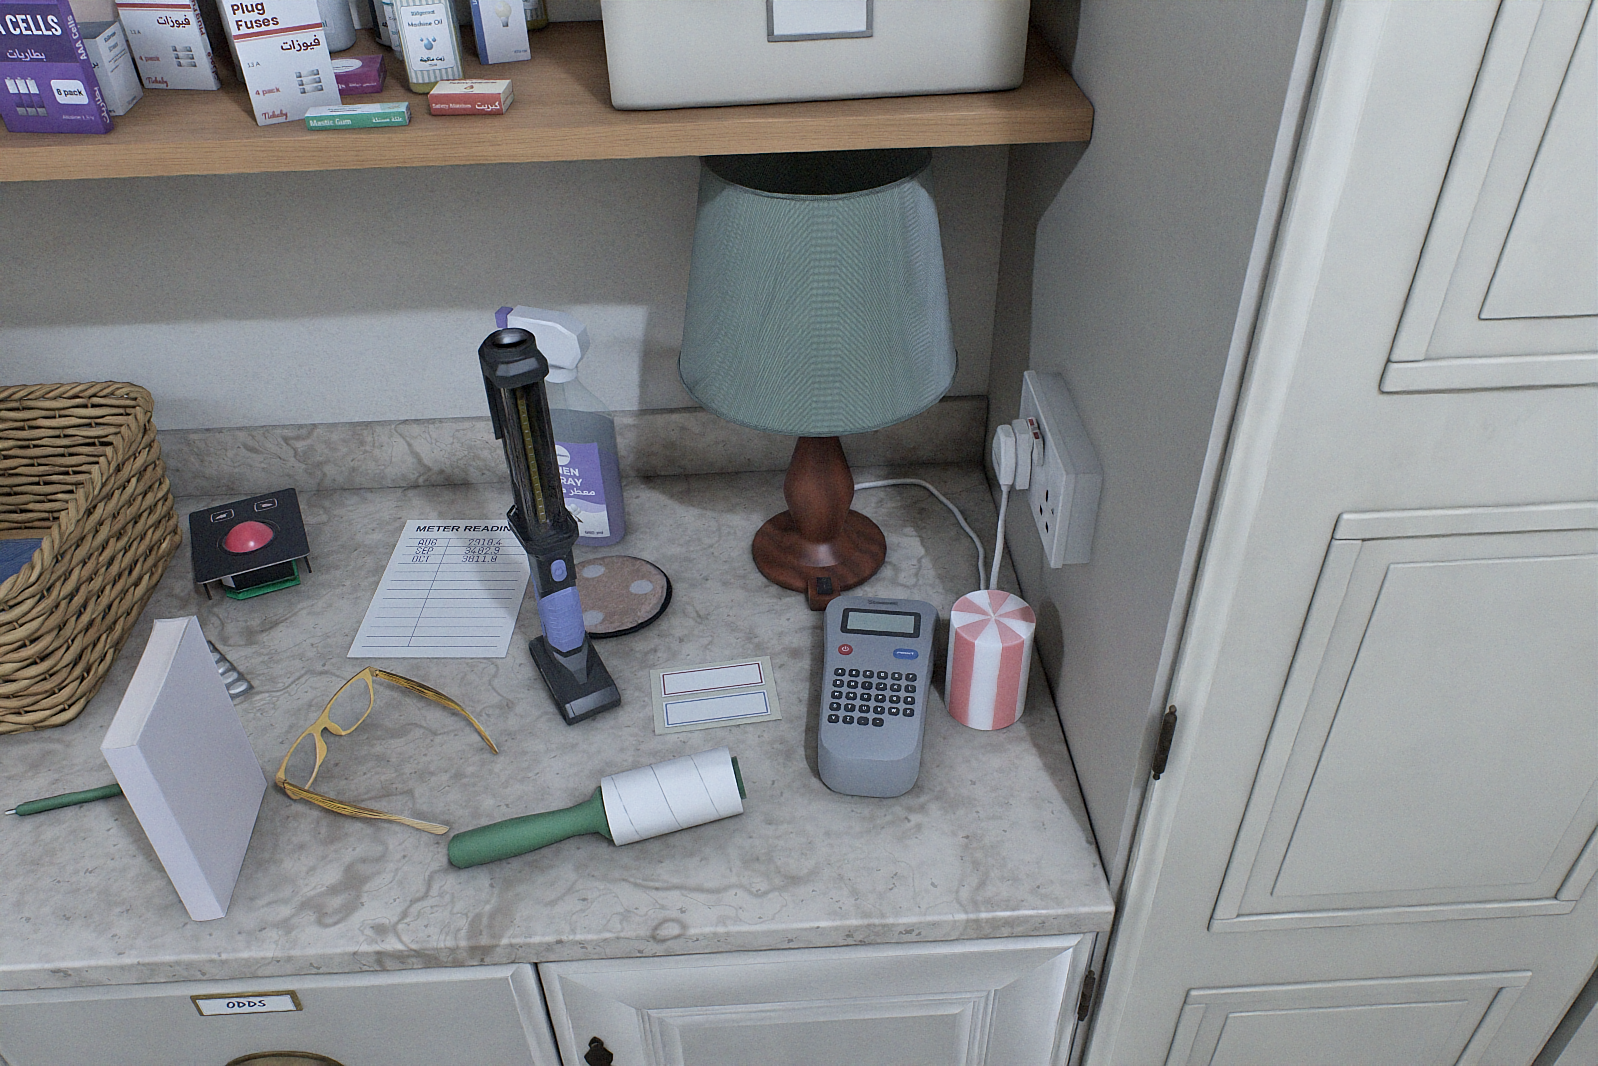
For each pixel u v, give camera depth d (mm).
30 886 946
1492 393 650
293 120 889
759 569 1223
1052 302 1026
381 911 921
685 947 914
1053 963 959
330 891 936
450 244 1202
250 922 916
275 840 976
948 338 1058
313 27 861
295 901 930
